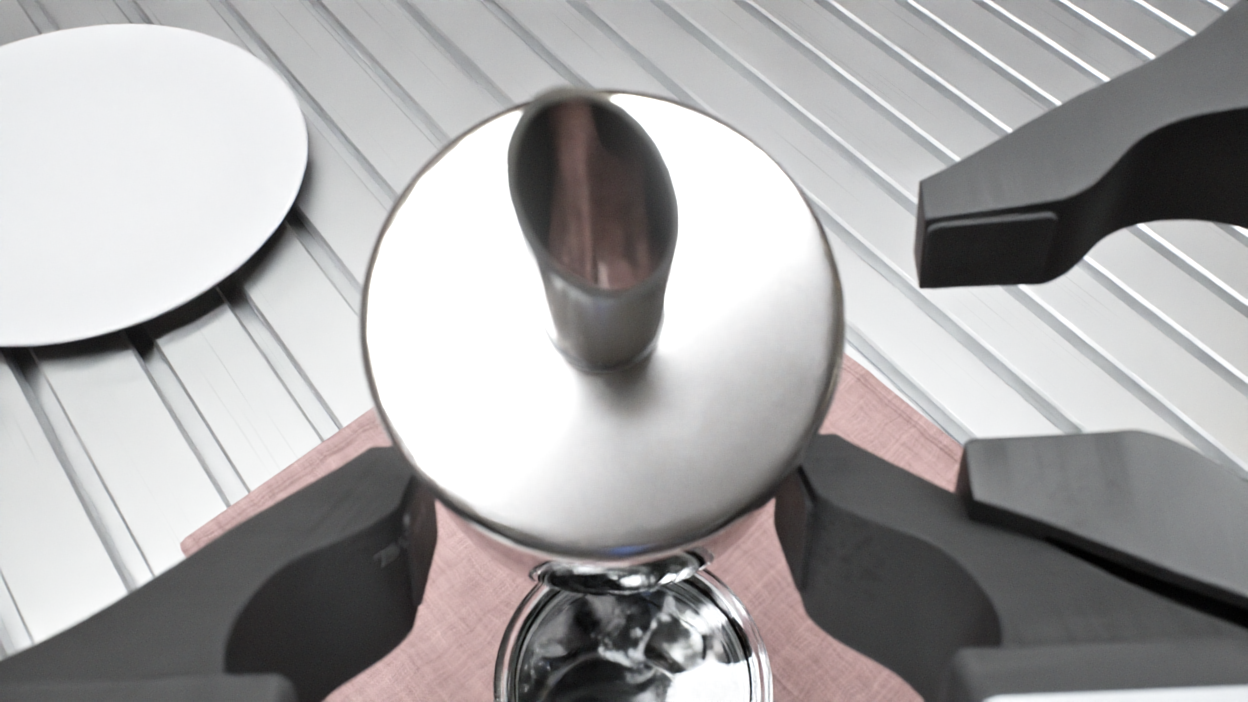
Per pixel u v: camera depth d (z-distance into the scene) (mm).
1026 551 107
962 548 108
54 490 354
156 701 71
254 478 362
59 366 384
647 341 99
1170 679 73
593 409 102
